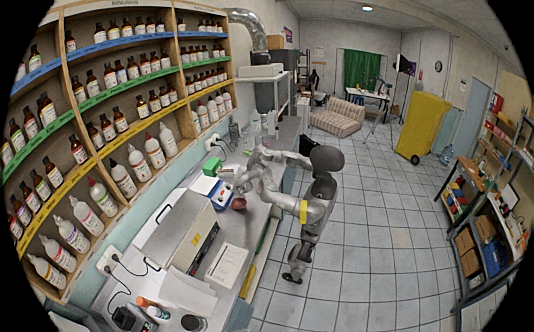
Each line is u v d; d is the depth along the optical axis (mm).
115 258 475
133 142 640
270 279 1320
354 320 897
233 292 550
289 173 1701
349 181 2305
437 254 1133
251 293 1115
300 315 1021
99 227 394
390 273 1170
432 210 1635
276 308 1090
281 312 1058
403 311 810
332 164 575
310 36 4667
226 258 680
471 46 1060
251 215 881
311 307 1070
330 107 3987
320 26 4350
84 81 325
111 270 451
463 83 1607
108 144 443
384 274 1180
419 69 2986
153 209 805
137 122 593
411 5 1323
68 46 169
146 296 471
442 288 797
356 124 3405
